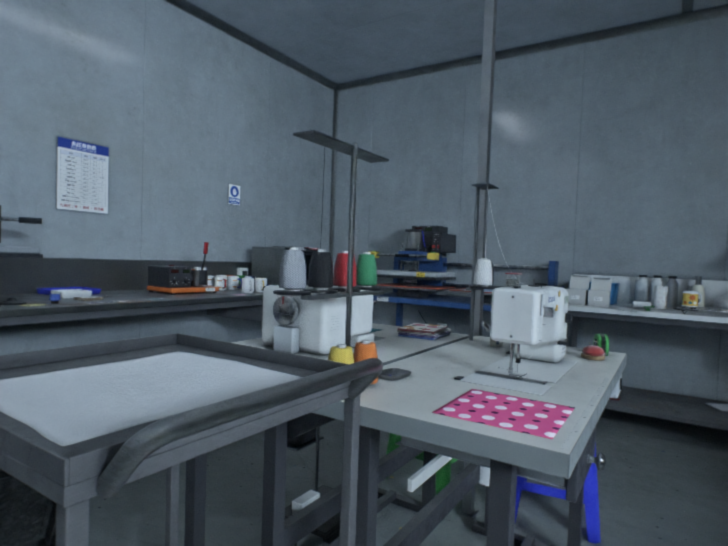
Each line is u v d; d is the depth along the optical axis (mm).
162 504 2010
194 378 824
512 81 4056
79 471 443
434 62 4343
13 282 2591
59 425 582
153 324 3403
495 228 4151
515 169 4052
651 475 2469
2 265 2544
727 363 3295
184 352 1037
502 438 815
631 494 2253
